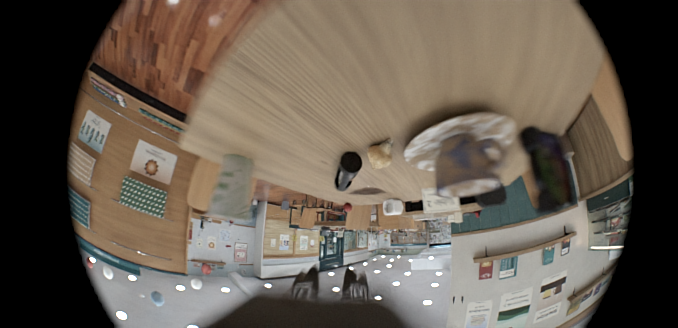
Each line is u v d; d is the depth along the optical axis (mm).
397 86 129
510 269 1052
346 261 8603
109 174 401
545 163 127
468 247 1451
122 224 471
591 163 465
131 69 371
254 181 938
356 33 87
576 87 53
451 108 147
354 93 139
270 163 292
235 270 4323
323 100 148
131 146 658
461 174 148
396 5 66
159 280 1690
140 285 970
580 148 646
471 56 88
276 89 131
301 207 4610
